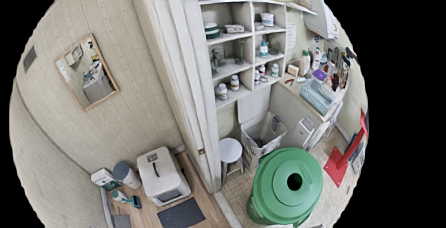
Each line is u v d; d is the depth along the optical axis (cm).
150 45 84.8
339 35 77.2
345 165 110.3
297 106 104.9
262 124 154.8
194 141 79.0
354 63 70.1
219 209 140.3
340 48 91.3
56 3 34.2
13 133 39.9
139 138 156.2
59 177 97.1
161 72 90.6
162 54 47.4
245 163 165.8
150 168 143.8
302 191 69.0
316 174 72.8
